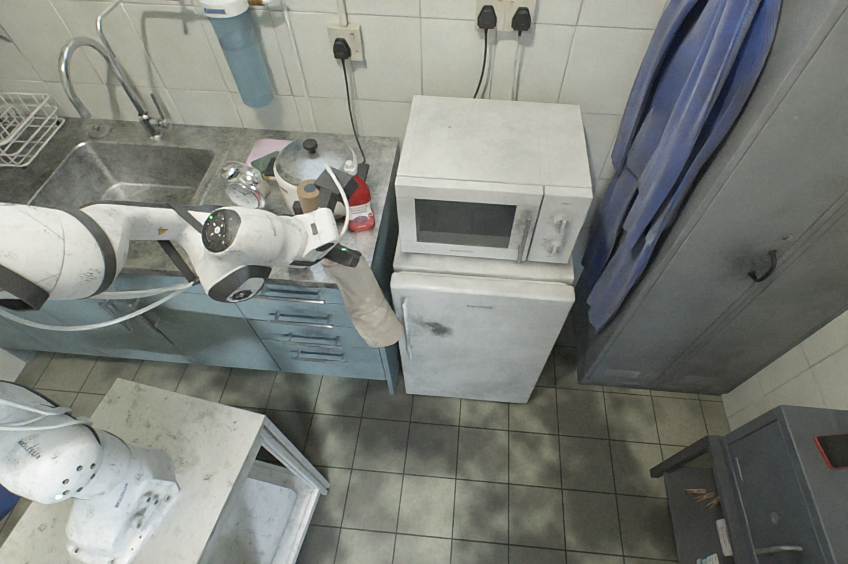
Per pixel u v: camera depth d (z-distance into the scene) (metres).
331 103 1.429
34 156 1.412
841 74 0.778
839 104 0.822
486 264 1.265
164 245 0.753
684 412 1.885
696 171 0.993
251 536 1.398
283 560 1.449
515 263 1.268
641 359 1.697
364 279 1.023
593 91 1.321
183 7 1.225
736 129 0.926
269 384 1.940
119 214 0.622
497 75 1.306
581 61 1.252
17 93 1.454
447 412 1.877
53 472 0.632
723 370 1.712
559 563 1.577
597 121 1.400
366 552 1.591
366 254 1.231
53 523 0.924
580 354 1.948
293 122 1.501
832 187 0.975
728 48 0.803
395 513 1.662
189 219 0.729
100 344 1.745
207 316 1.478
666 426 1.852
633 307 1.417
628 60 1.238
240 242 0.676
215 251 0.676
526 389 1.728
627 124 1.258
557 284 1.248
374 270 1.266
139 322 1.558
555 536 1.624
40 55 1.380
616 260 1.474
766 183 0.981
